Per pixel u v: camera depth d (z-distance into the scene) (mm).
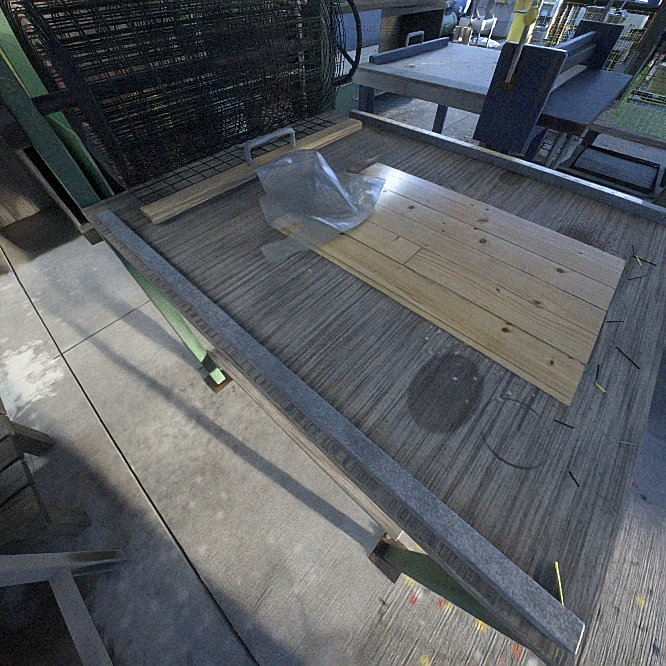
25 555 593
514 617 230
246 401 1178
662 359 1288
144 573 848
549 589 240
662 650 736
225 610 801
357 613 798
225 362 1036
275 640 764
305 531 915
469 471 297
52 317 1443
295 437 879
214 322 387
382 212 574
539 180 662
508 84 747
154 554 876
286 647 756
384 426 326
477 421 328
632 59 1958
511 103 779
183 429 1109
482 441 315
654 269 482
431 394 348
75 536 891
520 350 381
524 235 531
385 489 284
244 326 410
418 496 265
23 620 776
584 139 2452
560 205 600
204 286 458
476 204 593
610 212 587
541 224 558
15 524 688
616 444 311
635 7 3722
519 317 414
